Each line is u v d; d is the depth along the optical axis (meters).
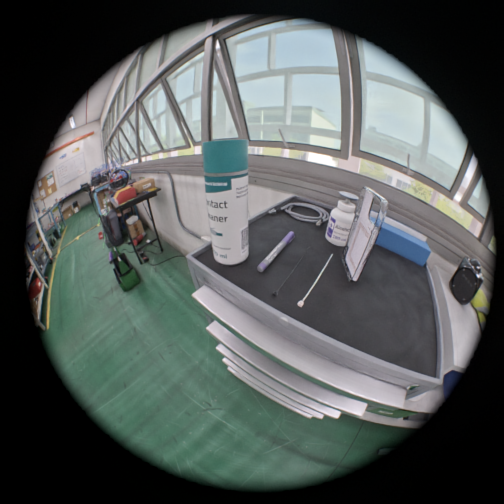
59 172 2.067
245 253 0.295
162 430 0.399
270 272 0.284
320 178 0.551
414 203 0.373
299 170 0.586
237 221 0.246
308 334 0.188
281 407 0.606
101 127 2.643
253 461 0.337
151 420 0.428
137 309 1.016
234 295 0.247
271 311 0.211
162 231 1.699
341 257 0.322
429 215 0.348
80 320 0.767
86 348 0.611
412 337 0.162
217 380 0.719
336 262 0.309
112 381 0.524
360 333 0.187
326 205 0.536
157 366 0.716
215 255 0.290
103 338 0.740
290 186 0.604
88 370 0.489
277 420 0.544
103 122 2.258
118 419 0.333
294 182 0.586
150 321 0.959
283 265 0.299
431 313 0.187
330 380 0.164
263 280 0.269
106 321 0.858
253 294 0.246
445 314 0.214
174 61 0.514
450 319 0.185
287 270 0.289
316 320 0.210
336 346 0.168
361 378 0.158
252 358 0.301
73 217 2.870
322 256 0.323
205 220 1.057
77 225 2.320
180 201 1.147
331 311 0.220
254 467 0.303
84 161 2.895
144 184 1.076
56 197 2.322
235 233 0.256
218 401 0.619
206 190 0.223
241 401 0.631
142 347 0.790
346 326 0.198
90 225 2.235
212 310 0.255
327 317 0.213
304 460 0.324
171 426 0.438
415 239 0.310
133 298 1.090
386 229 0.336
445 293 0.250
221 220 0.239
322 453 0.344
